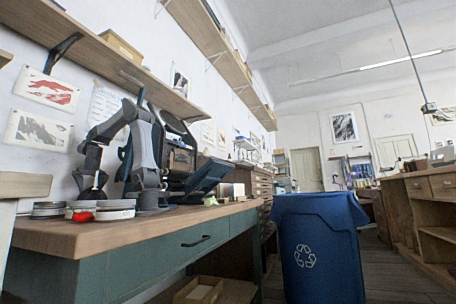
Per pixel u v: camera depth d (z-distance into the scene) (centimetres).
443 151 180.6
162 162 78.9
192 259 56.5
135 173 58.1
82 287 28.5
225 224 79.1
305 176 566.0
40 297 32.4
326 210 107.7
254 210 118.7
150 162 61.5
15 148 63.0
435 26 334.9
